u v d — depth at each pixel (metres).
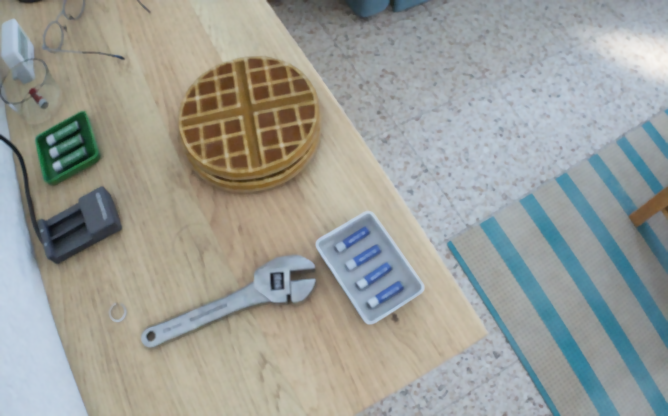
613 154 1.514
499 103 1.589
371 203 0.568
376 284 0.529
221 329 0.511
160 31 0.677
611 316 1.300
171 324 0.503
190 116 0.570
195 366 0.495
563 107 1.590
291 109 0.575
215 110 0.573
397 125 1.550
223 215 0.562
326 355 0.501
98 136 0.606
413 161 1.499
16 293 0.448
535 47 1.696
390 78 1.623
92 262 0.538
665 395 1.202
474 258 1.374
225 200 0.570
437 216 1.428
